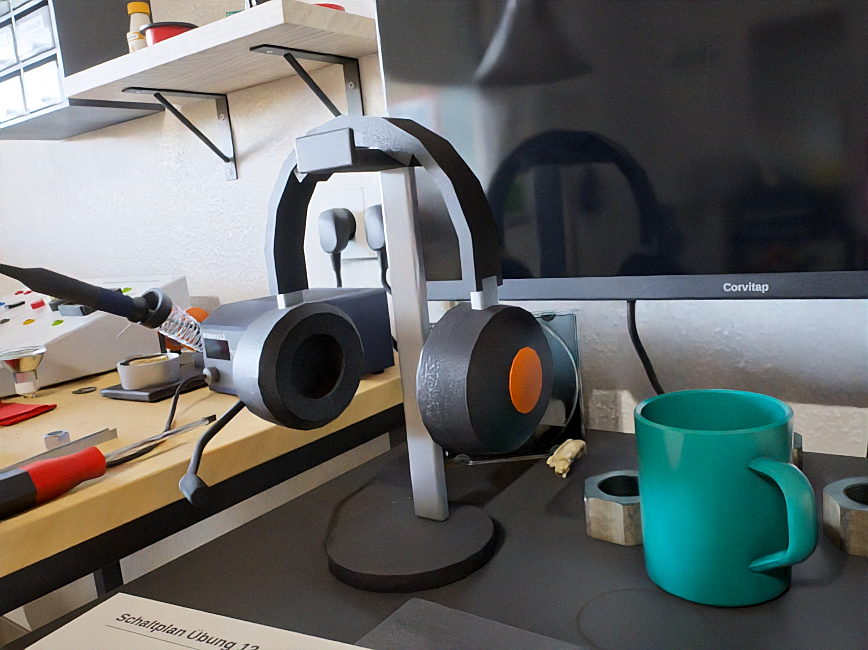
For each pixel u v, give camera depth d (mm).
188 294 958
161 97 864
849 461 545
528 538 473
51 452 536
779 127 416
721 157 437
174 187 1032
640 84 457
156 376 710
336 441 676
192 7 940
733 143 432
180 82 830
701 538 367
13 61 1031
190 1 940
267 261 473
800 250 422
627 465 582
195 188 1005
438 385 367
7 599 442
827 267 415
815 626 350
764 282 437
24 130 1051
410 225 450
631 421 691
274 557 481
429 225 573
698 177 447
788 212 422
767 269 434
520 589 412
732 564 365
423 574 419
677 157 453
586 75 477
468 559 431
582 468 585
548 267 519
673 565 381
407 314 464
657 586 400
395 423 747
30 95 958
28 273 620
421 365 374
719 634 352
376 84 791
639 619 371
